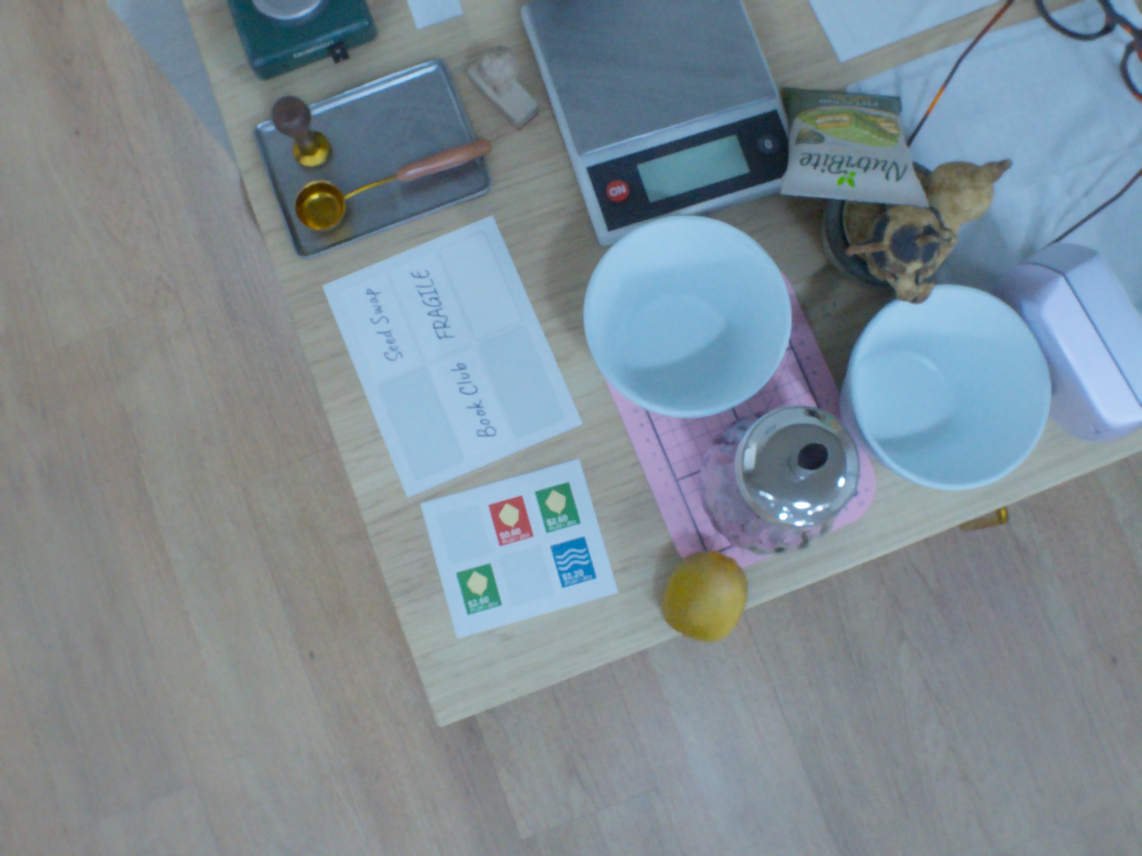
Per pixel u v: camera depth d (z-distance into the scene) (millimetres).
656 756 1546
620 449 741
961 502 732
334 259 762
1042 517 1584
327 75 781
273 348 1636
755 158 745
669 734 1550
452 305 755
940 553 1579
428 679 722
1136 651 1555
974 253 755
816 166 633
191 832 1541
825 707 1552
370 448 743
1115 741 1538
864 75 775
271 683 1569
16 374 1637
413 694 1564
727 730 1550
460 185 765
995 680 1553
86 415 1627
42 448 1621
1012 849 1520
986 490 733
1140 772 1531
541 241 761
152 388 1631
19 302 1653
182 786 1550
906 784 1535
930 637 1563
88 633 1582
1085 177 761
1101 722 1542
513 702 1560
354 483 740
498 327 753
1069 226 756
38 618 1586
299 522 1600
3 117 1695
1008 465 640
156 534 1601
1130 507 1583
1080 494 1587
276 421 1621
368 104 775
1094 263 618
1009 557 1577
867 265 710
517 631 725
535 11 756
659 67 749
